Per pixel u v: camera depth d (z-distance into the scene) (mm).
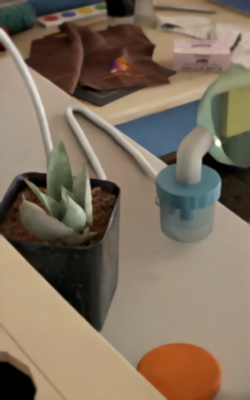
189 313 452
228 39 1297
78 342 271
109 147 636
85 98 1086
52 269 403
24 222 401
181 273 486
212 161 1966
